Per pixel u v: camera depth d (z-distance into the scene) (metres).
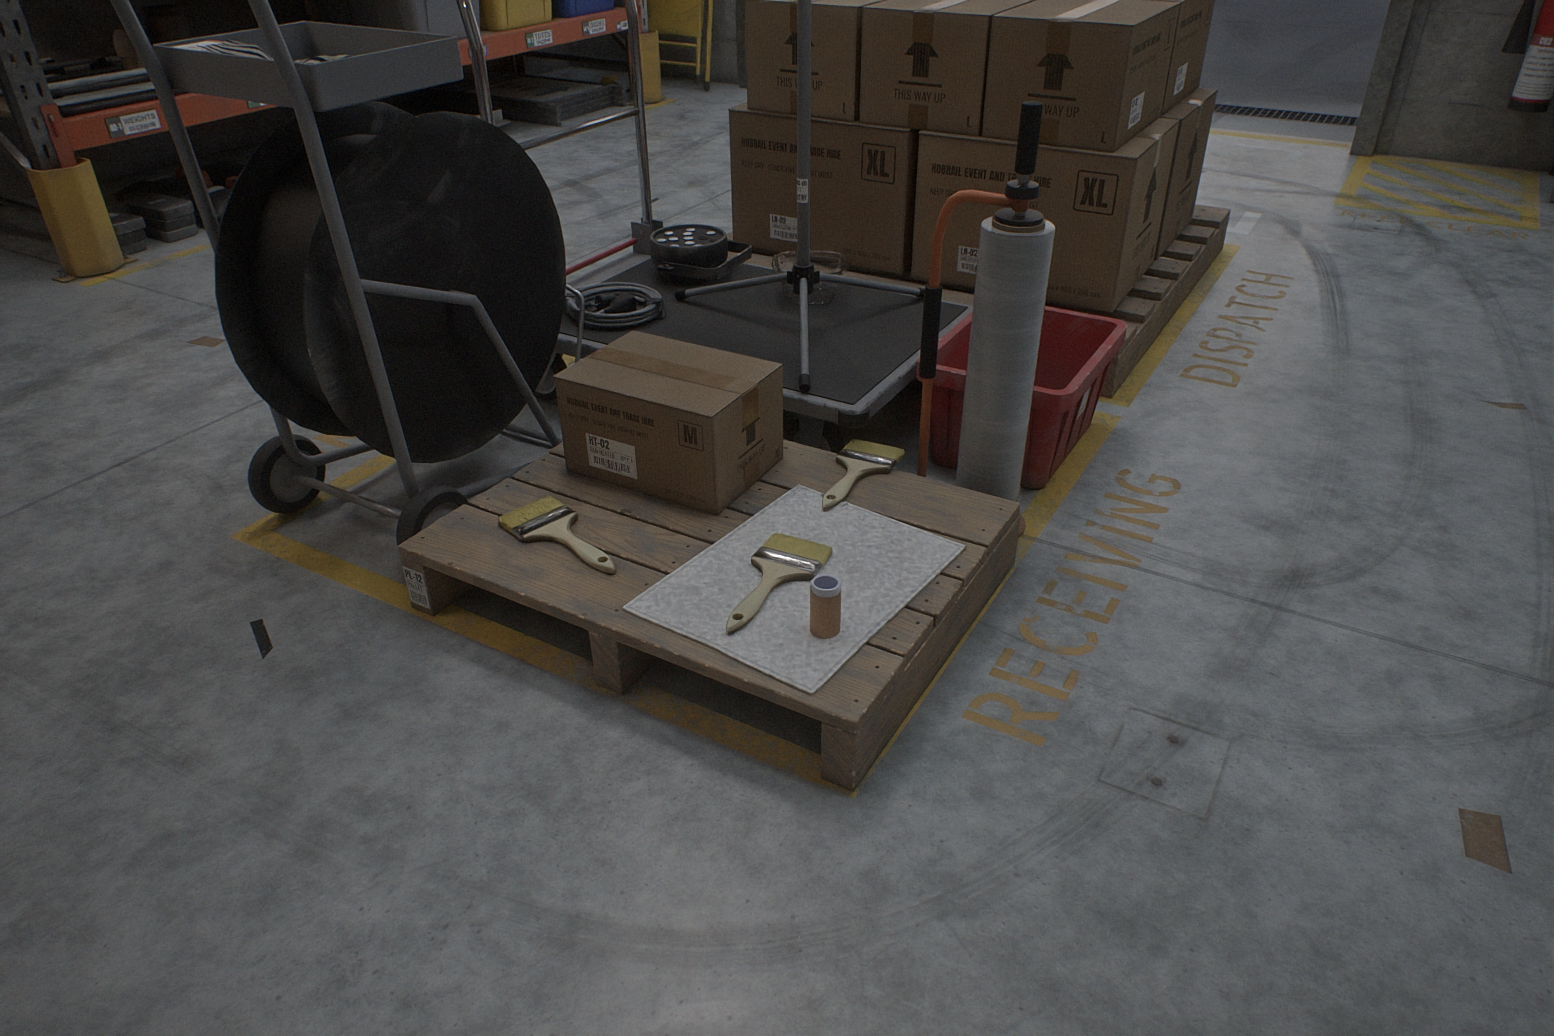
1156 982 1.165
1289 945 1.203
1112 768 1.433
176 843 1.336
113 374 2.514
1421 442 2.191
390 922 1.237
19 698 1.565
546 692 1.568
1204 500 2.006
